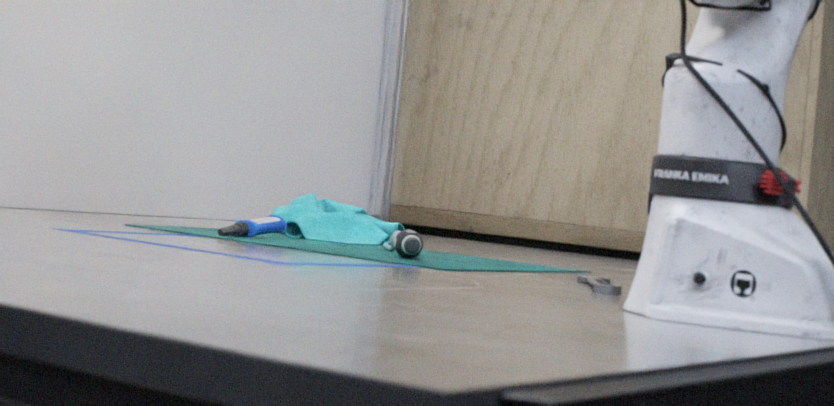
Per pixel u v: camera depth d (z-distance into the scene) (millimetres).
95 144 2307
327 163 2769
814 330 1228
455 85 2872
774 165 1262
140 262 1361
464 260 1963
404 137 2938
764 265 1270
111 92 2323
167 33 2409
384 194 2867
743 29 1355
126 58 2342
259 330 901
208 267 1388
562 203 2720
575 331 1101
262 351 800
